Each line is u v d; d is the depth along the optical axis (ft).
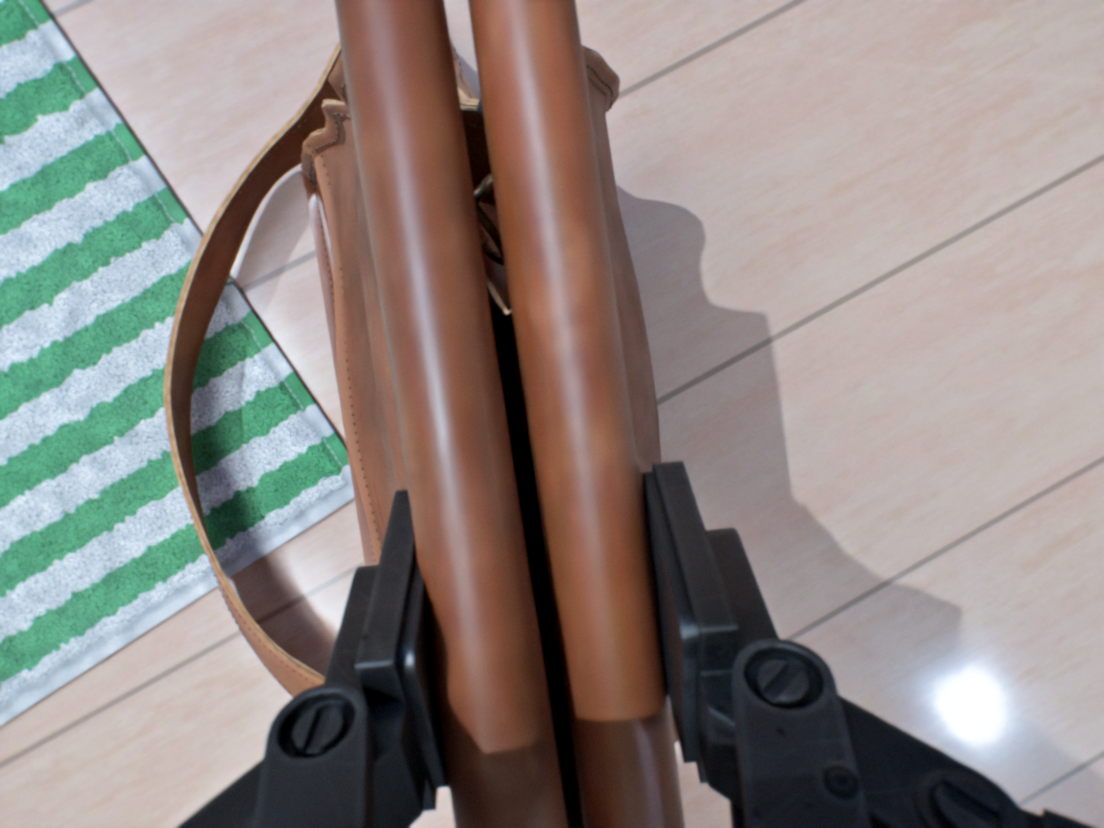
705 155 1.088
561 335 0.376
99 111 0.989
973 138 1.129
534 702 0.364
